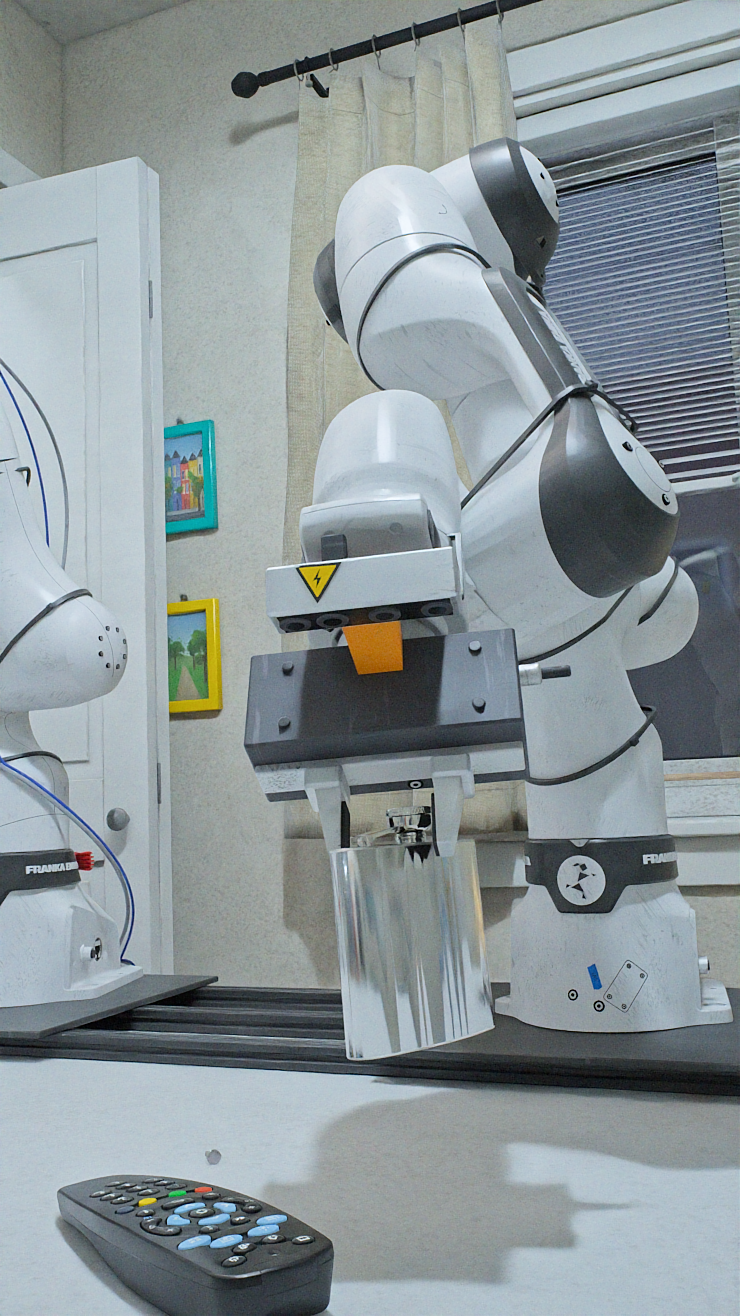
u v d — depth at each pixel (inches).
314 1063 34.21
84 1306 18.72
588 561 25.44
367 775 22.40
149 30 80.89
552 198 36.77
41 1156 27.00
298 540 67.76
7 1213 23.23
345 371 67.36
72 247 71.74
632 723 34.90
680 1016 33.64
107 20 81.39
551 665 34.23
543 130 69.75
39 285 72.03
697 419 65.56
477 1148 26.27
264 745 21.98
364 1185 24.05
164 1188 21.34
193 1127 28.93
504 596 26.65
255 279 75.48
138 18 81.31
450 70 66.84
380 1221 21.96
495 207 35.92
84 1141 28.08
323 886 69.37
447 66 66.78
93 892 66.56
